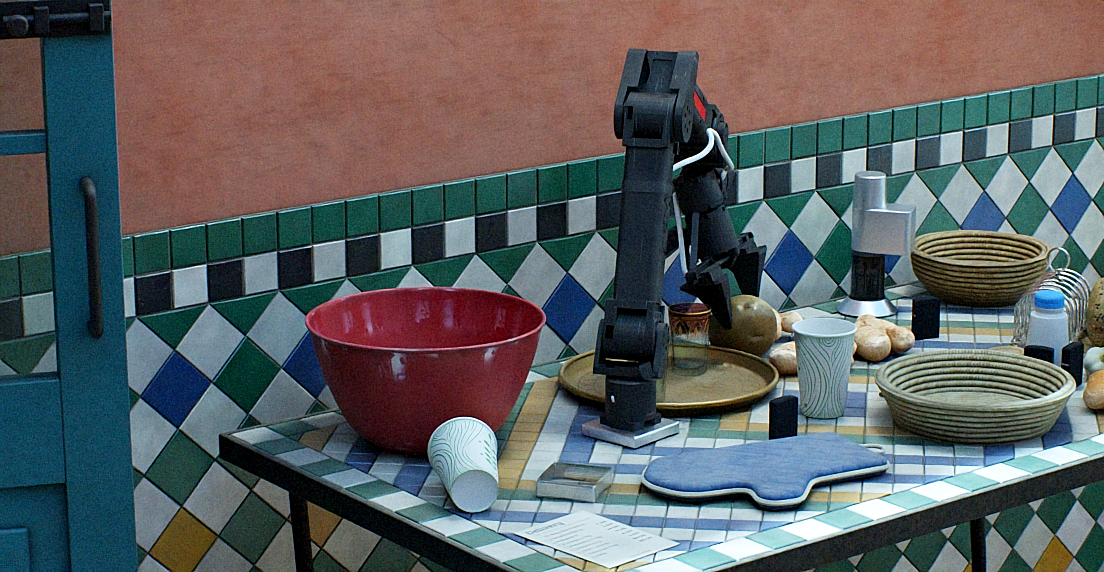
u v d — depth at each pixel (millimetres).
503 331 3245
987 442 3145
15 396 2893
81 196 2857
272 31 3197
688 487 2950
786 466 3008
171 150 3144
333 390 3114
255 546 3326
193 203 3177
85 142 2844
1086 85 4116
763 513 2929
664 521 2905
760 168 3726
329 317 3211
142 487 3206
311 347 3318
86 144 2844
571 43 3482
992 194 4032
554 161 3505
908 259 3947
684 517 2914
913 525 2928
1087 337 3599
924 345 3564
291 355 3303
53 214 2853
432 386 3036
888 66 3849
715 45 3637
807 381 3244
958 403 3120
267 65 3202
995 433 3139
